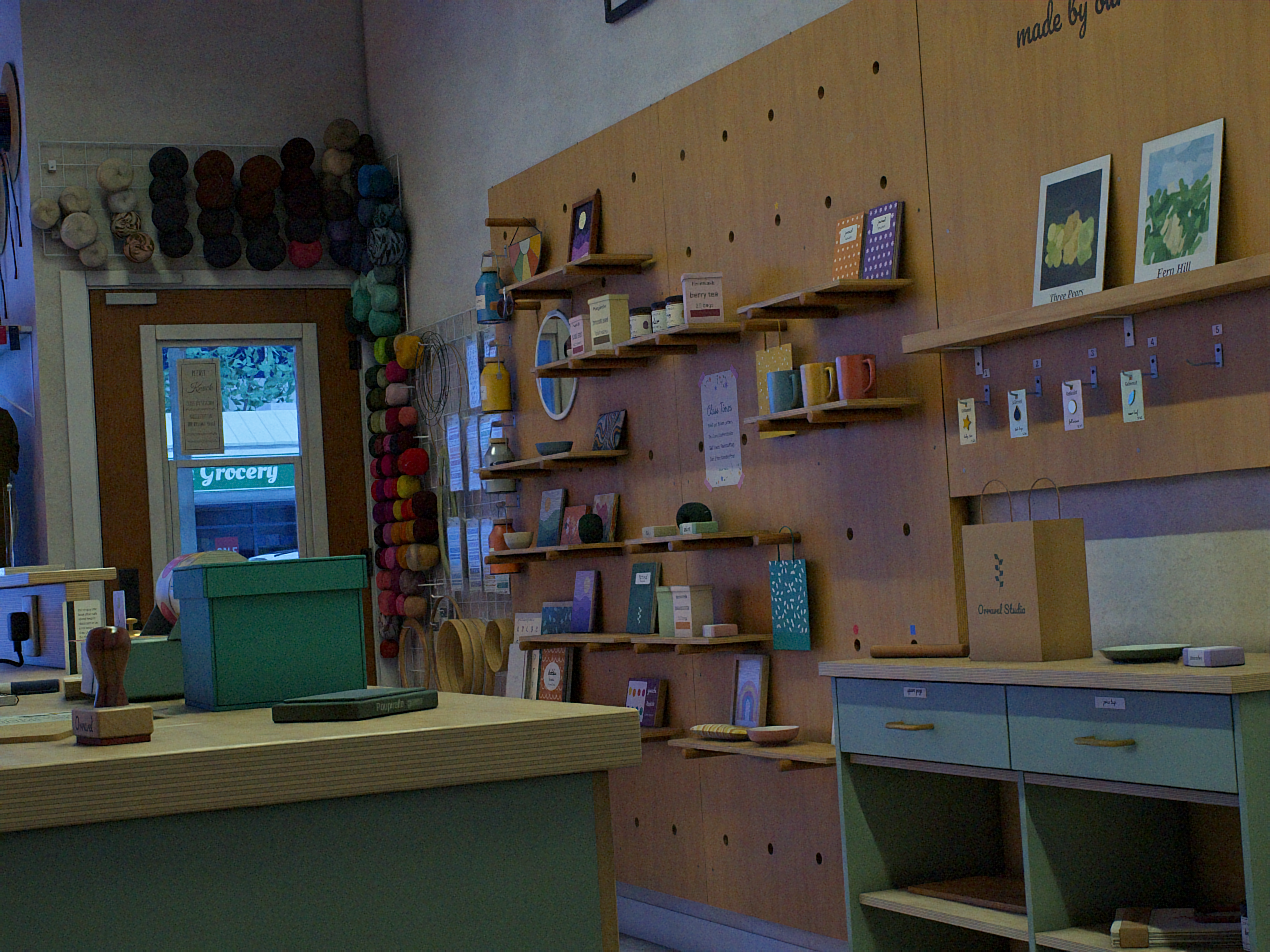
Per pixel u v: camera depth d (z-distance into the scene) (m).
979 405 4.233
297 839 1.278
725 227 5.183
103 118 7.431
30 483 7.539
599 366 5.564
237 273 7.576
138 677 1.812
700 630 5.127
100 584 7.323
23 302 7.518
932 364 4.381
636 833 5.797
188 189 7.535
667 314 5.141
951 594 4.351
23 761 1.230
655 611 5.571
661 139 5.483
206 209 7.434
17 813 1.204
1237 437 3.554
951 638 4.358
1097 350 3.885
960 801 4.269
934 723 3.856
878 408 4.485
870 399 4.354
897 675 3.925
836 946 4.951
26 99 7.330
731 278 5.165
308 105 7.727
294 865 1.276
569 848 1.347
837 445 4.741
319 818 1.284
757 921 5.302
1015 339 4.114
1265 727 3.129
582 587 5.998
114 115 7.446
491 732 1.319
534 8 6.356
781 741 4.807
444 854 1.314
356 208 7.606
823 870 4.875
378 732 1.292
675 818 5.571
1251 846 3.107
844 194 4.670
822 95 4.760
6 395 7.948
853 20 4.606
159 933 1.242
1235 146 3.530
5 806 1.202
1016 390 4.118
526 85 6.437
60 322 7.332
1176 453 3.697
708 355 5.292
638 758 1.357
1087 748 3.448
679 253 5.416
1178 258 3.612
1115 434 3.847
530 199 6.295
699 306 5.037
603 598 5.933
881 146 4.524
